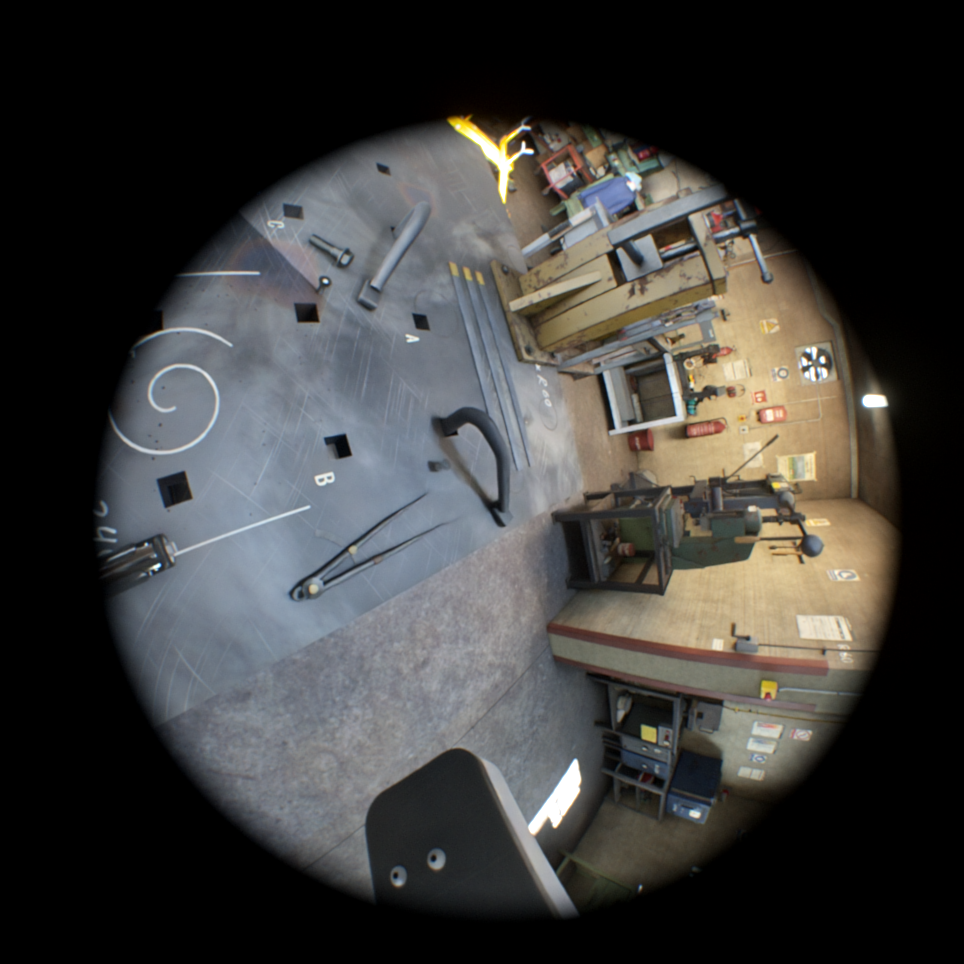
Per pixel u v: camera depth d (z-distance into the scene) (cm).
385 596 31.7
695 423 298.3
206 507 19.4
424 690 123.6
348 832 86.0
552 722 198.9
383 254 31.5
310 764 82.9
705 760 231.3
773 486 201.7
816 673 87.8
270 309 22.4
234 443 21.1
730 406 273.3
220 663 19.0
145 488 15.6
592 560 198.0
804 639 104.5
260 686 76.3
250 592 21.8
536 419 55.2
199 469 18.9
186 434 18.0
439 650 131.5
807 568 150.5
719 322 247.6
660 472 353.4
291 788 75.5
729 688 119.9
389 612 114.9
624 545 224.5
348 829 86.4
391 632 114.7
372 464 31.4
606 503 215.2
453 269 40.4
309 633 25.3
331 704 93.2
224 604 20.0
